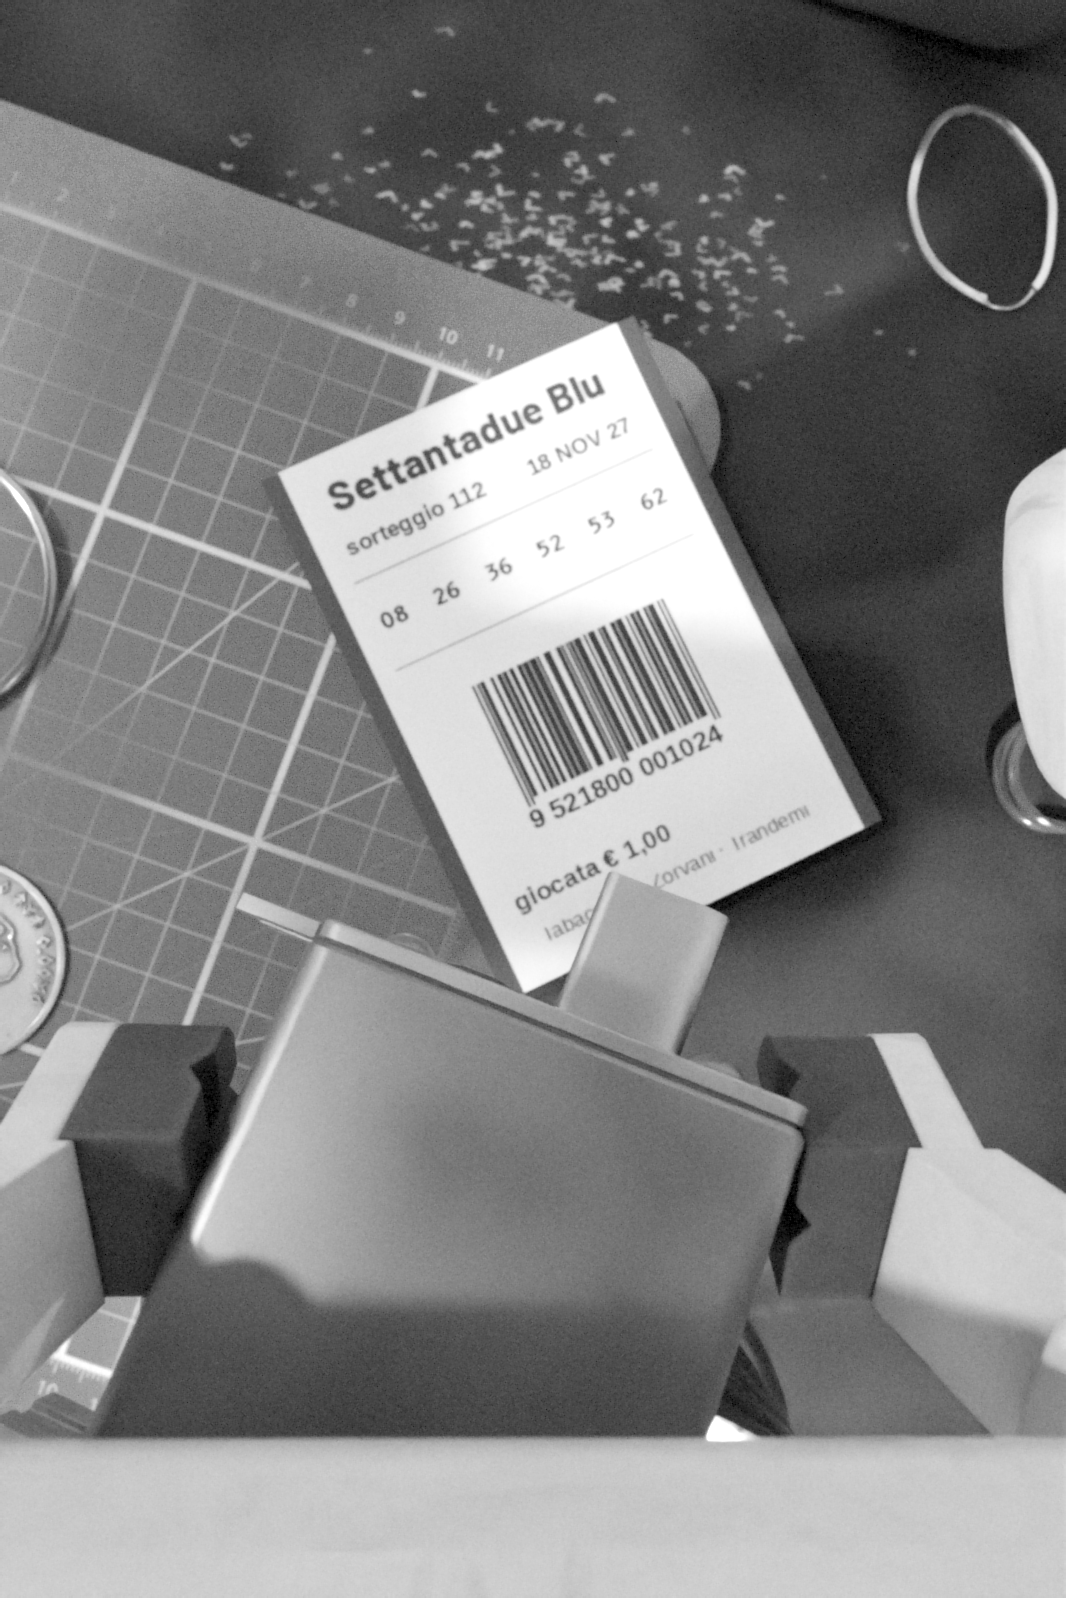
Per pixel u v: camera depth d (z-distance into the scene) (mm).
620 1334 84
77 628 212
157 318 217
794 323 225
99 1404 86
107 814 210
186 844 210
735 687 216
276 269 219
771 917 216
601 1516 53
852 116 228
